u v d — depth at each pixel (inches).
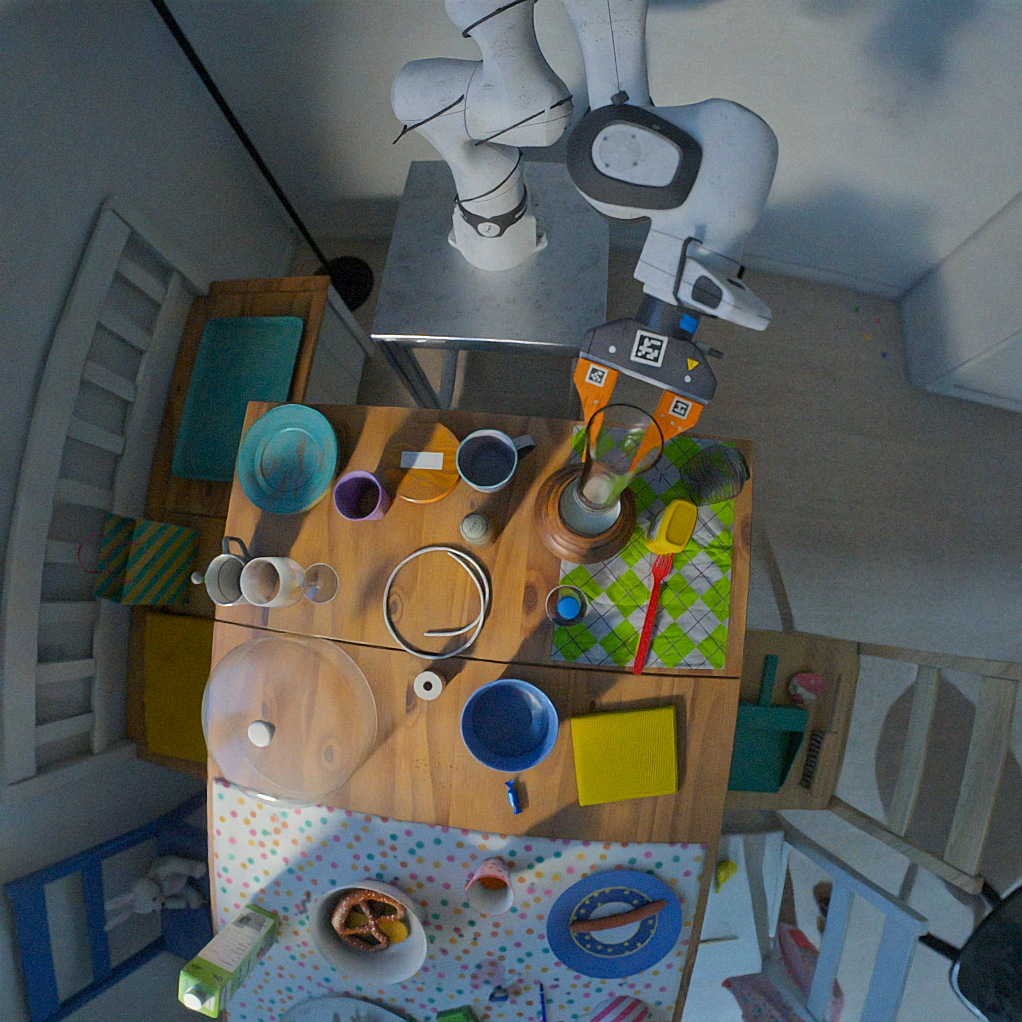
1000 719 26.32
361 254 67.93
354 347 58.92
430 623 31.81
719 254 15.67
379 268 67.51
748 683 42.11
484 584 32.11
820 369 64.71
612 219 19.58
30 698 29.38
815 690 39.72
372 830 29.91
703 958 38.36
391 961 27.15
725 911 39.07
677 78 38.72
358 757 30.64
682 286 15.95
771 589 60.80
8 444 28.61
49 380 30.23
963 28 25.51
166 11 24.09
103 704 37.73
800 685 40.21
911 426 63.50
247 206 54.35
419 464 31.70
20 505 28.87
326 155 51.56
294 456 32.67
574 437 33.30
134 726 41.75
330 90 41.95
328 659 31.53
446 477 31.57
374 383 65.06
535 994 28.01
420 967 25.66
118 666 41.97
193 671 41.08
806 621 60.17
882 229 52.95
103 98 28.98
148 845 43.65
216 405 45.94
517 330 35.23
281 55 36.93
